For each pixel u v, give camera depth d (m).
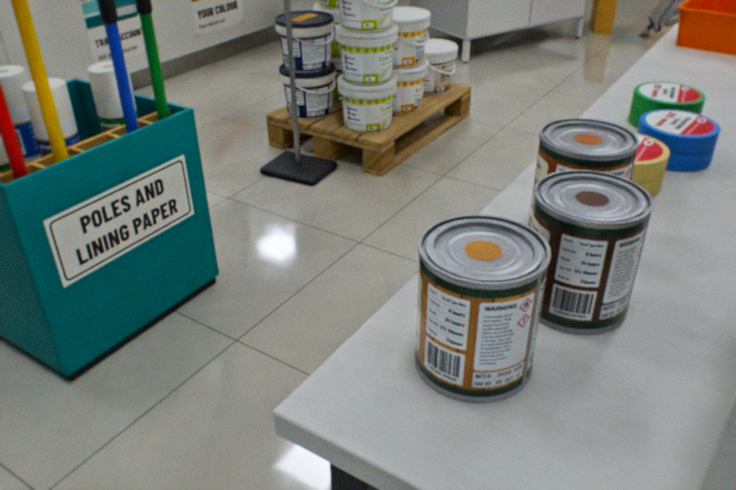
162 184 1.728
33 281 1.496
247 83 3.655
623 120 1.050
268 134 2.896
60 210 1.494
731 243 0.737
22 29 1.341
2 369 1.718
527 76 3.709
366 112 2.592
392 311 0.639
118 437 1.521
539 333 0.609
